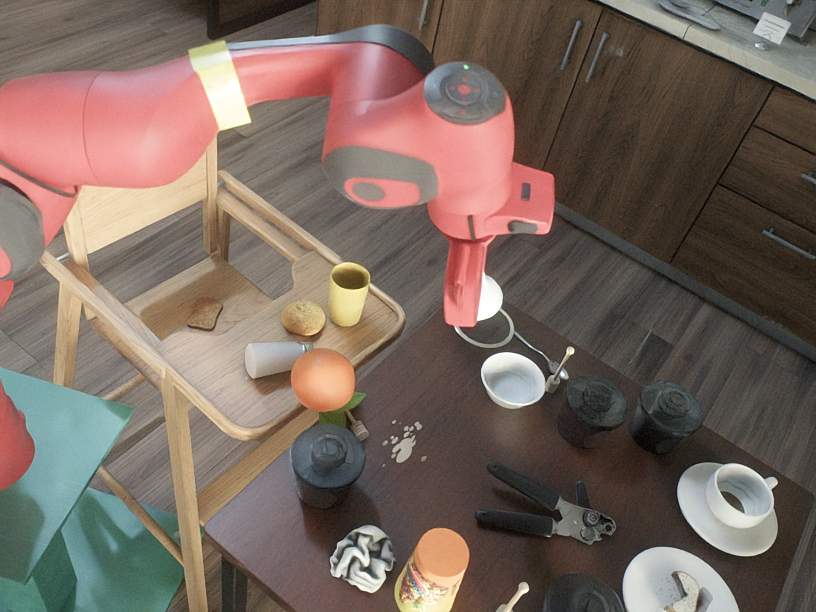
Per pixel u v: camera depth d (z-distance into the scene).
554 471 1.183
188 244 2.452
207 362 1.238
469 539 1.077
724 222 2.447
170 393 1.279
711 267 2.558
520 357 1.273
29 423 1.286
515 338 1.369
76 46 3.142
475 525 1.094
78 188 0.821
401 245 2.633
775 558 1.144
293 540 1.030
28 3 3.311
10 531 1.155
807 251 2.334
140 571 1.693
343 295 1.280
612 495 1.171
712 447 1.273
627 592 1.044
